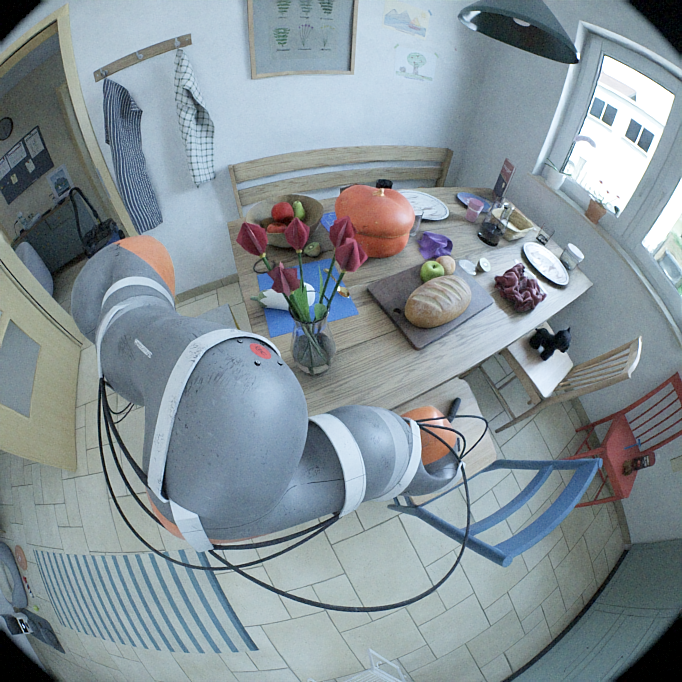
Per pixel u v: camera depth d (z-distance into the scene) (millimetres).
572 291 803
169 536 845
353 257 267
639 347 504
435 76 905
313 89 868
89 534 705
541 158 973
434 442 389
